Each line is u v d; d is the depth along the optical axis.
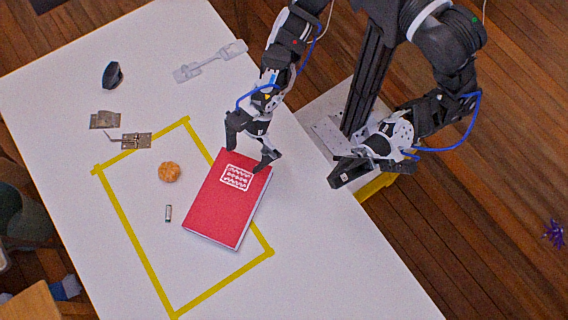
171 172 1.172
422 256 1.848
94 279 1.115
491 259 1.840
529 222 1.894
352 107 1.325
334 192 1.189
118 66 1.294
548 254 1.846
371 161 0.848
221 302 1.092
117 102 1.294
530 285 1.802
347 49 2.216
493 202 1.927
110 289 1.106
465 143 2.027
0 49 2.240
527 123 2.060
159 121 1.271
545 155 2.002
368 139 0.891
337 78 2.157
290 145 1.239
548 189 1.945
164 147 1.242
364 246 1.137
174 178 1.179
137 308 1.089
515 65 2.172
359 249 1.134
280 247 1.138
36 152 1.241
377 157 0.849
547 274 1.816
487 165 1.988
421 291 1.096
